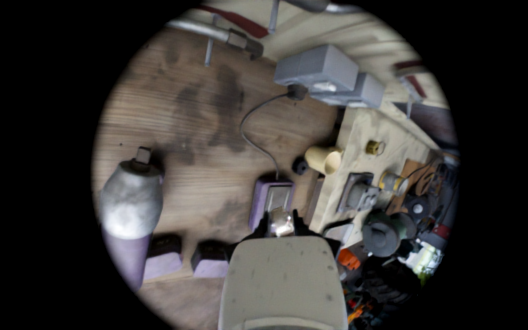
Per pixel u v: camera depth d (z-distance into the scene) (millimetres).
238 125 419
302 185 625
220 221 491
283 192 506
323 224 654
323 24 176
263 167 504
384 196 915
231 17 195
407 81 229
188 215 431
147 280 424
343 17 152
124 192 136
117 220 133
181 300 1639
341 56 234
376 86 303
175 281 478
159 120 324
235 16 191
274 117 464
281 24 196
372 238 761
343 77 250
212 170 425
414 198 1085
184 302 1671
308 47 245
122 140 297
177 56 298
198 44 309
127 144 305
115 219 133
